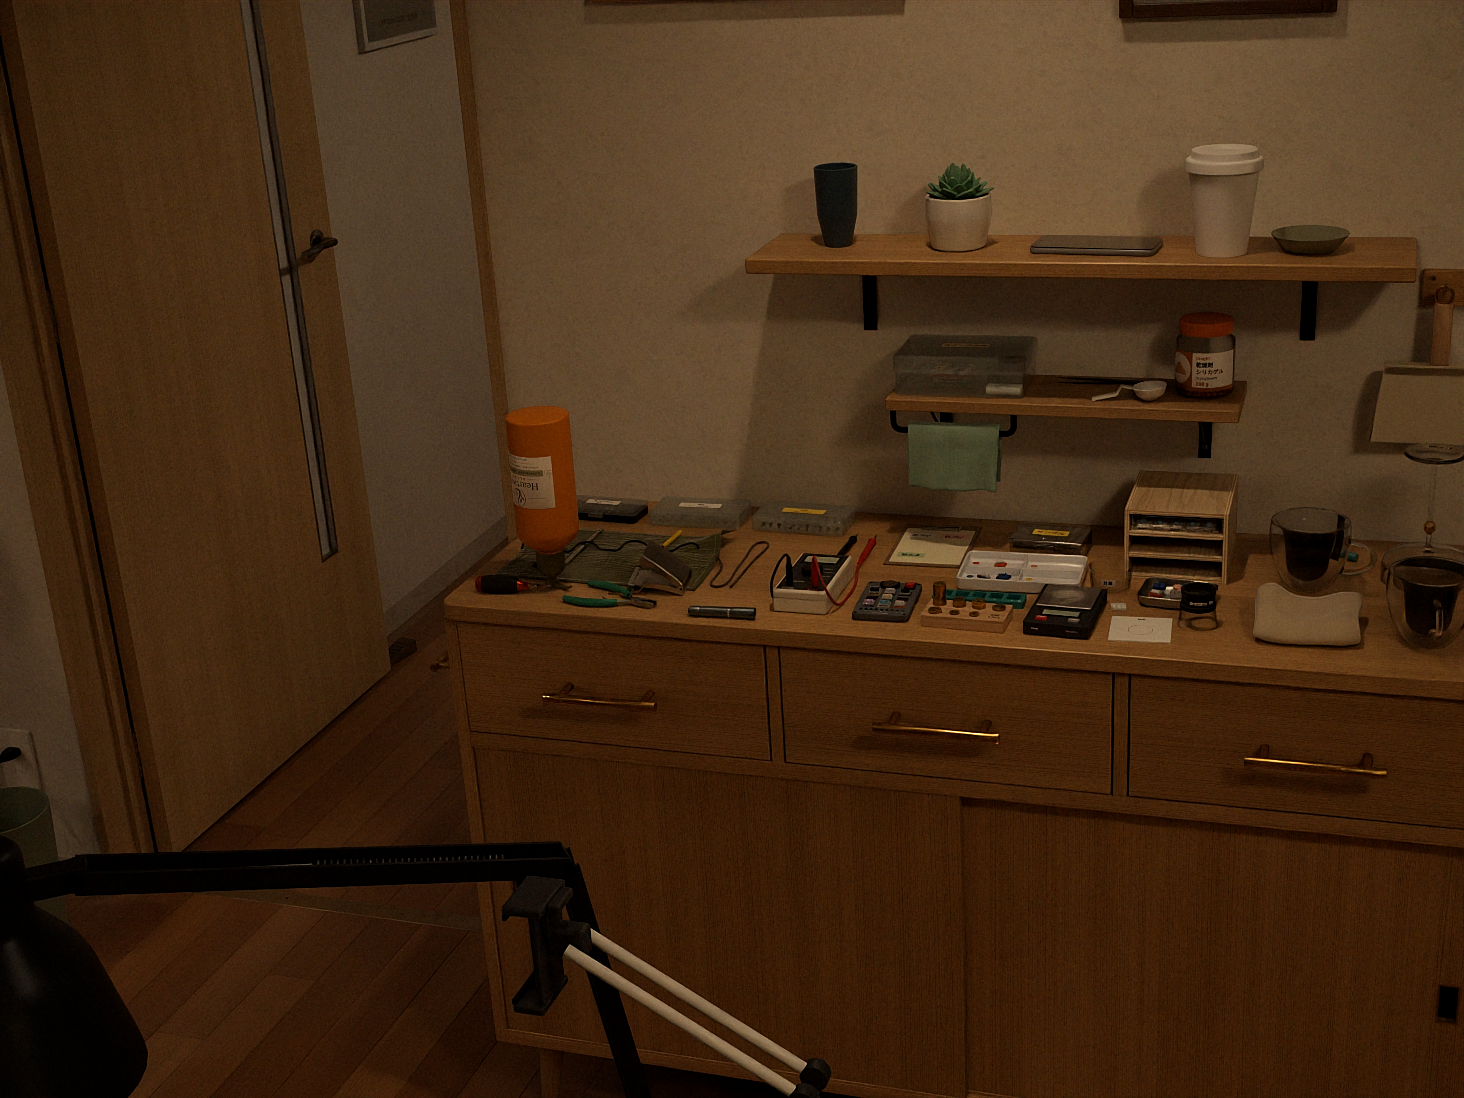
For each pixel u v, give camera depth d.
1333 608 2.144
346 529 3.947
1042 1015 2.371
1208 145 2.234
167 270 3.310
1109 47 2.300
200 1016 2.975
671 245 2.574
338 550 3.919
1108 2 2.281
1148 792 2.187
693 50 2.466
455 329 4.610
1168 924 2.268
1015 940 2.344
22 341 3.017
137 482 3.265
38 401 3.062
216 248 3.445
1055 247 2.290
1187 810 2.182
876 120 2.423
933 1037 2.413
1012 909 2.330
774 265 2.368
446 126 4.503
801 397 2.594
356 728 3.923
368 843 3.463
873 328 2.520
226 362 3.497
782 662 2.279
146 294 3.257
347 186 4.089
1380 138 2.239
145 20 3.210
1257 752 2.126
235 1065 2.848
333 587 3.911
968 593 2.307
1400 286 2.292
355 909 3.247
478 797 2.504
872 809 2.320
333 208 4.040
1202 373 2.308
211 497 3.477
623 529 2.614
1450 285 2.262
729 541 2.545
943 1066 2.424
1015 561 2.398
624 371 2.665
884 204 2.459
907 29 2.369
